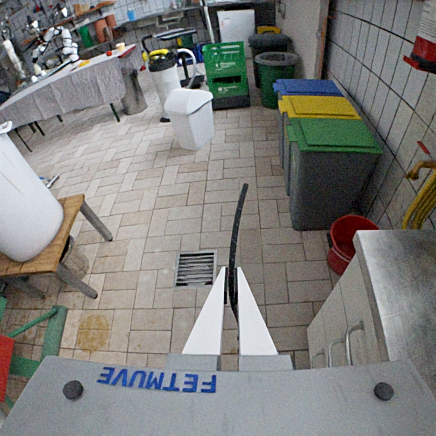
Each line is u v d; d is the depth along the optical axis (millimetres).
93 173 1933
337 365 624
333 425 53
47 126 2797
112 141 2182
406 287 363
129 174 1856
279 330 1190
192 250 1442
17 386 1066
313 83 1240
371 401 59
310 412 57
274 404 59
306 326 1190
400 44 678
